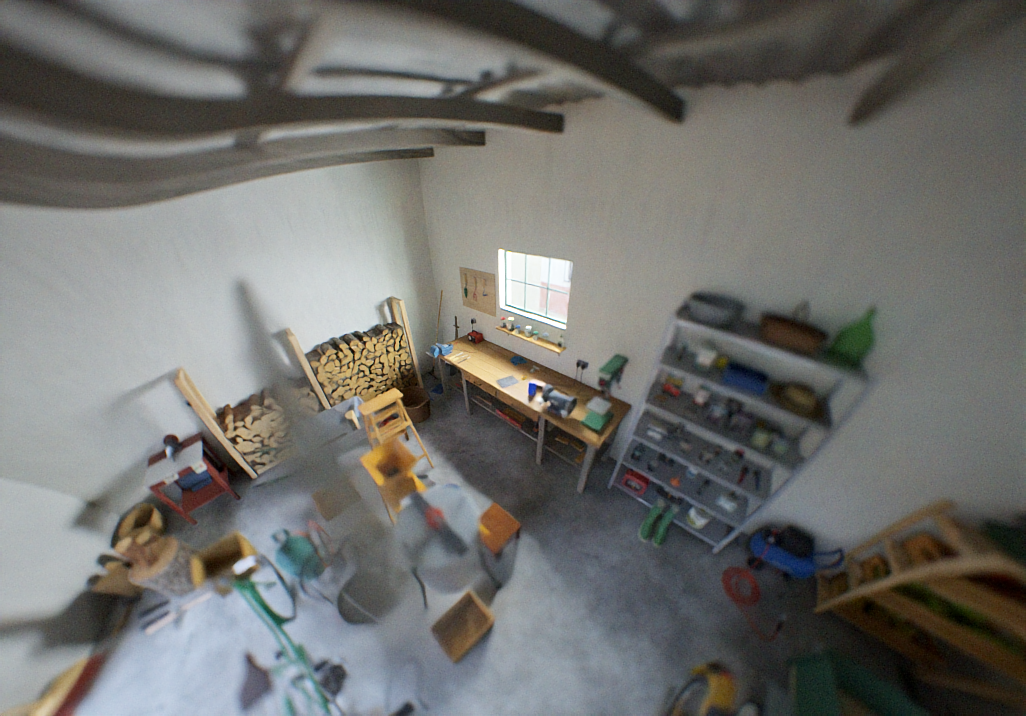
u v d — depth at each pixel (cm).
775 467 195.0
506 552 236.7
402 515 17.1
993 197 85.4
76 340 158.7
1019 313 91.1
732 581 206.3
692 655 166.6
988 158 83.5
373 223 317.2
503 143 236.6
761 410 191.0
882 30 72.0
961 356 103.0
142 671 141.1
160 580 160.3
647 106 112.7
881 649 150.2
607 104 168.7
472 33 47.6
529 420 334.1
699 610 191.3
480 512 268.8
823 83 97.8
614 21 76.4
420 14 39.4
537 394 287.1
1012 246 86.9
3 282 136.4
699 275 183.5
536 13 54.5
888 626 147.7
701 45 70.1
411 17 38.8
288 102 83.3
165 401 219.3
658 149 163.6
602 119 175.9
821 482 176.3
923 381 115.3
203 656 149.4
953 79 82.2
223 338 245.5
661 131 157.0
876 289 117.4
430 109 124.2
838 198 113.6
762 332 151.5
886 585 132.2
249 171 186.5
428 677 161.2
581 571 222.6
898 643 142.5
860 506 159.9
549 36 60.3
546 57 63.1
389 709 143.5
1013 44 77.5
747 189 142.1
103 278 158.7
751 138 128.2
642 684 155.7
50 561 155.4
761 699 137.8
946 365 107.2
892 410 130.2
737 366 177.9
